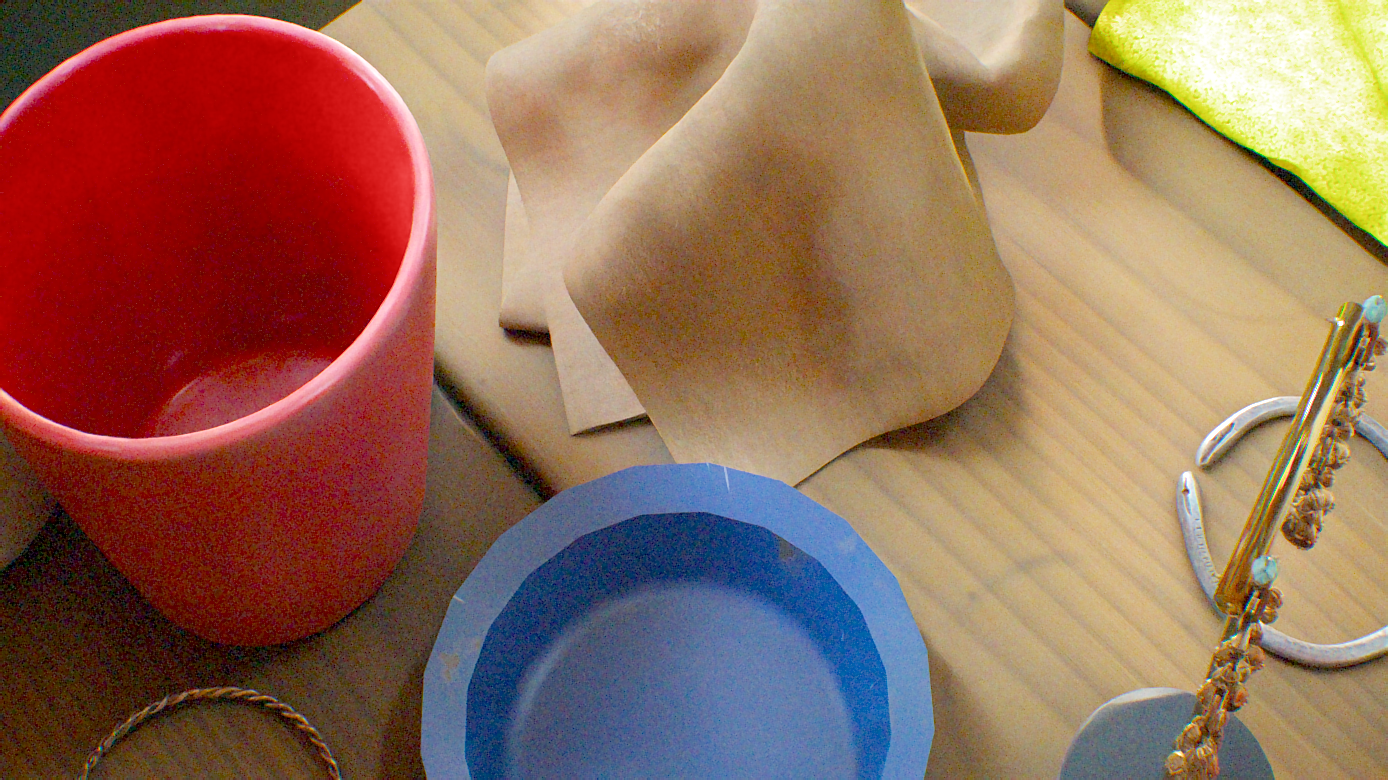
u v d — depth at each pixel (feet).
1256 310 1.568
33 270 1.352
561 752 1.368
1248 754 1.282
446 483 1.508
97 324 1.435
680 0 1.497
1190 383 1.531
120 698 1.415
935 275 1.434
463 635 1.347
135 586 1.468
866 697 1.353
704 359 1.480
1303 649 1.382
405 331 1.222
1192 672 1.393
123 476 1.167
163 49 1.352
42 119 1.327
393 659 1.426
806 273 1.442
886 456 1.506
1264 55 1.695
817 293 1.450
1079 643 1.411
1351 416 1.001
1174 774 0.991
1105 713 1.304
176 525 1.226
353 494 1.290
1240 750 1.284
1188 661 1.398
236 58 1.363
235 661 1.429
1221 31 1.712
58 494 1.257
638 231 1.411
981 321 1.469
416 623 1.442
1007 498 1.481
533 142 1.567
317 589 1.366
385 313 1.200
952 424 1.519
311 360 1.543
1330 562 1.437
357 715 1.402
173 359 1.517
